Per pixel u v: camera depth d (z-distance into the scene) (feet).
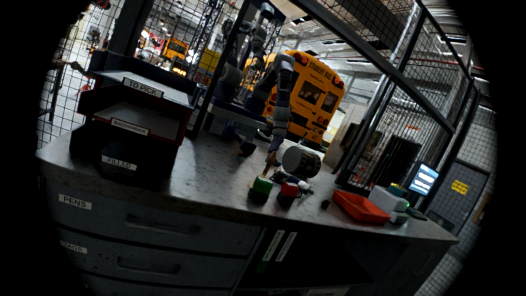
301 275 3.425
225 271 2.305
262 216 2.016
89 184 1.382
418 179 5.152
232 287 2.454
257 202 2.192
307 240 4.625
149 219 1.785
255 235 2.261
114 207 1.640
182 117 2.728
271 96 18.178
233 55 3.943
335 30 3.553
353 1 3.564
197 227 1.979
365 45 3.661
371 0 3.670
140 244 1.876
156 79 2.466
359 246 4.665
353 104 28.528
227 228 2.102
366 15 3.746
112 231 1.700
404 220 3.801
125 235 1.755
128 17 2.471
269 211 2.118
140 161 1.883
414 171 5.046
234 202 1.983
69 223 1.536
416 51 25.136
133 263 1.877
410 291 4.984
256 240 2.312
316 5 3.124
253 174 2.960
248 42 4.333
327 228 2.412
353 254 4.727
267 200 2.345
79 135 1.601
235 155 3.460
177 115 2.698
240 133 9.012
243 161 3.337
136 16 2.502
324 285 3.394
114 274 1.845
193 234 1.991
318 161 3.816
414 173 5.031
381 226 3.205
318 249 4.448
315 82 19.155
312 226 2.309
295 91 18.794
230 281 2.391
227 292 2.446
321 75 19.102
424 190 5.473
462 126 6.158
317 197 3.237
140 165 1.817
